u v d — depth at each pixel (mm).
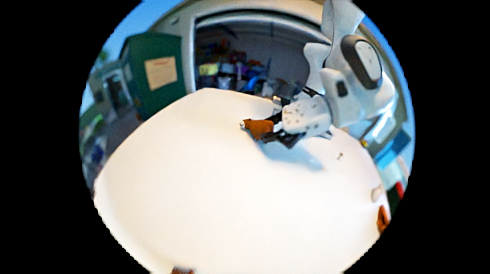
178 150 201
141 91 642
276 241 82
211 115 342
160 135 221
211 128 286
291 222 111
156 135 216
